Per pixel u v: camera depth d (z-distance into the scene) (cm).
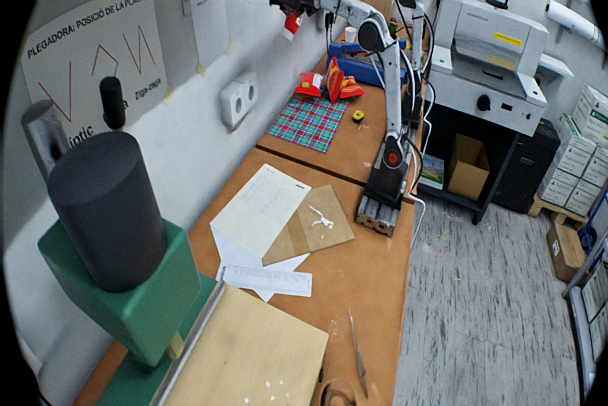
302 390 53.6
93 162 26.9
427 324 169.2
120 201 26.0
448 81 173.3
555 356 156.1
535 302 180.8
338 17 197.9
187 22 66.6
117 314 29.3
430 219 224.9
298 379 54.8
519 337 164.8
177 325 39.2
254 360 56.5
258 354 57.3
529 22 169.7
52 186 24.4
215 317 61.5
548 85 216.0
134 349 34.4
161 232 33.4
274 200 93.6
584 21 170.7
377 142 119.8
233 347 57.7
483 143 229.3
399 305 73.4
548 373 149.6
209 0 71.9
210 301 61.3
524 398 141.5
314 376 55.4
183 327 60.2
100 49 46.9
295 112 130.5
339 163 109.2
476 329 168.0
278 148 112.6
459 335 165.3
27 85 35.4
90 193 24.2
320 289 74.9
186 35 67.4
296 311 70.6
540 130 201.3
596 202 213.9
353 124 127.6
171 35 62.8
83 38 43.2
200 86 77.0
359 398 59.0
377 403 58.5
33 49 34.9
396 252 84.2
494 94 165.7
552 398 140.0
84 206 23.6
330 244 83.9
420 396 143.3
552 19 183.6
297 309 71.0
